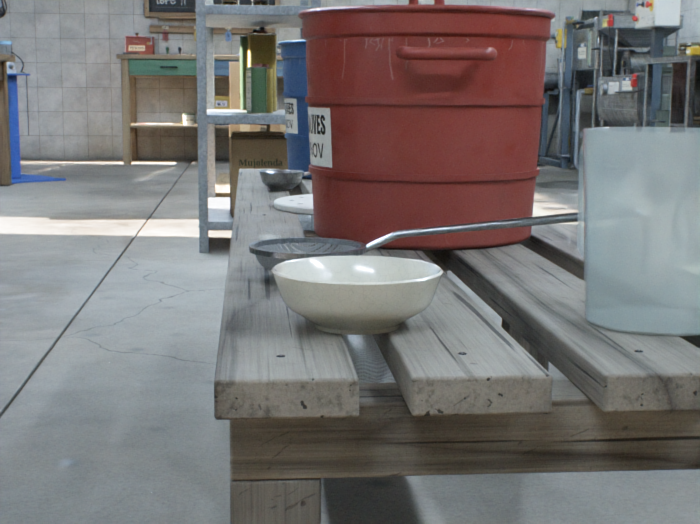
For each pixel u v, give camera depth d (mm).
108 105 9392
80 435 2033
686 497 1748
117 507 1689
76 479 1807
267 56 4660
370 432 860
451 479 1819
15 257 4109
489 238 1461
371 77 1415
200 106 4162
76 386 2362
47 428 2074
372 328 948
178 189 6827
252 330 966
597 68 8109
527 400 825
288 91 2541
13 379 2415
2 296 3355
